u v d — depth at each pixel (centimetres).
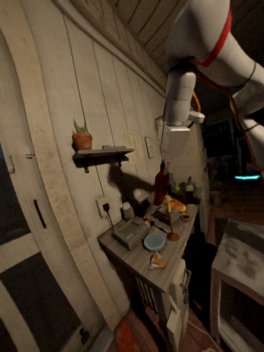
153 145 112.4
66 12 46.1
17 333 33.1
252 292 27.4
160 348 46.7
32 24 36.7
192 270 86.3
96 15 55.5
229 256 40.0
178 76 18.7
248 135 30.0
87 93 56.4
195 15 11.8
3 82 34.8
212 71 19.1
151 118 114.3
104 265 56.8
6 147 35.6
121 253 40.7
